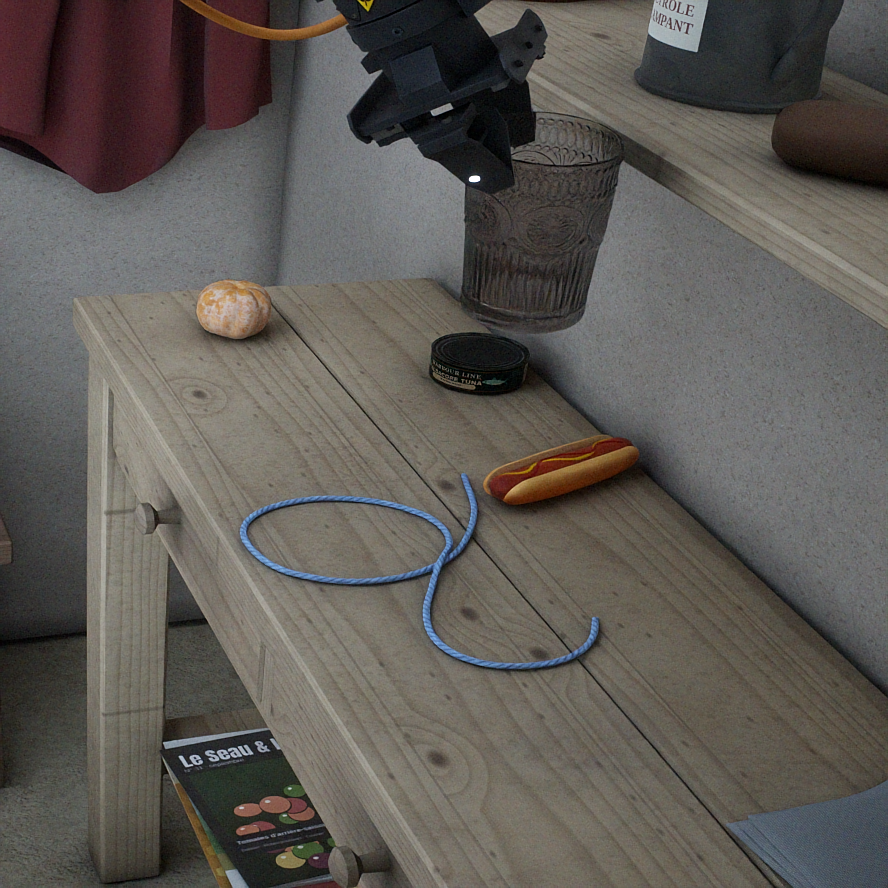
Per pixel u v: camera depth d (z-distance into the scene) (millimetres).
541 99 1102
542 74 1112
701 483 1442
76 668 2528
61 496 2483
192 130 2182
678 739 1161
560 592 1319
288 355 1666
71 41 2045
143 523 1528
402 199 1955
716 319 1389
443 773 1107
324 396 1591
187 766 1957
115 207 2260
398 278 1994
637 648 1258
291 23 2197
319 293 1813
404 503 1423
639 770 1126
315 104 2173
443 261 1872
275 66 2223
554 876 1025
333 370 1646
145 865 2118
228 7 2055
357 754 1121
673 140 1002
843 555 1271
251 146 2276
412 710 1166
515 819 1071
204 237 2328
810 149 948
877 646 1246
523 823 1068
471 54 928
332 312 1770
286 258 2349
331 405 1576
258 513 1381
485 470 1487
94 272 2303
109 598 1871
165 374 1606
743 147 1002
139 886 2121
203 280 2365
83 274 2299
